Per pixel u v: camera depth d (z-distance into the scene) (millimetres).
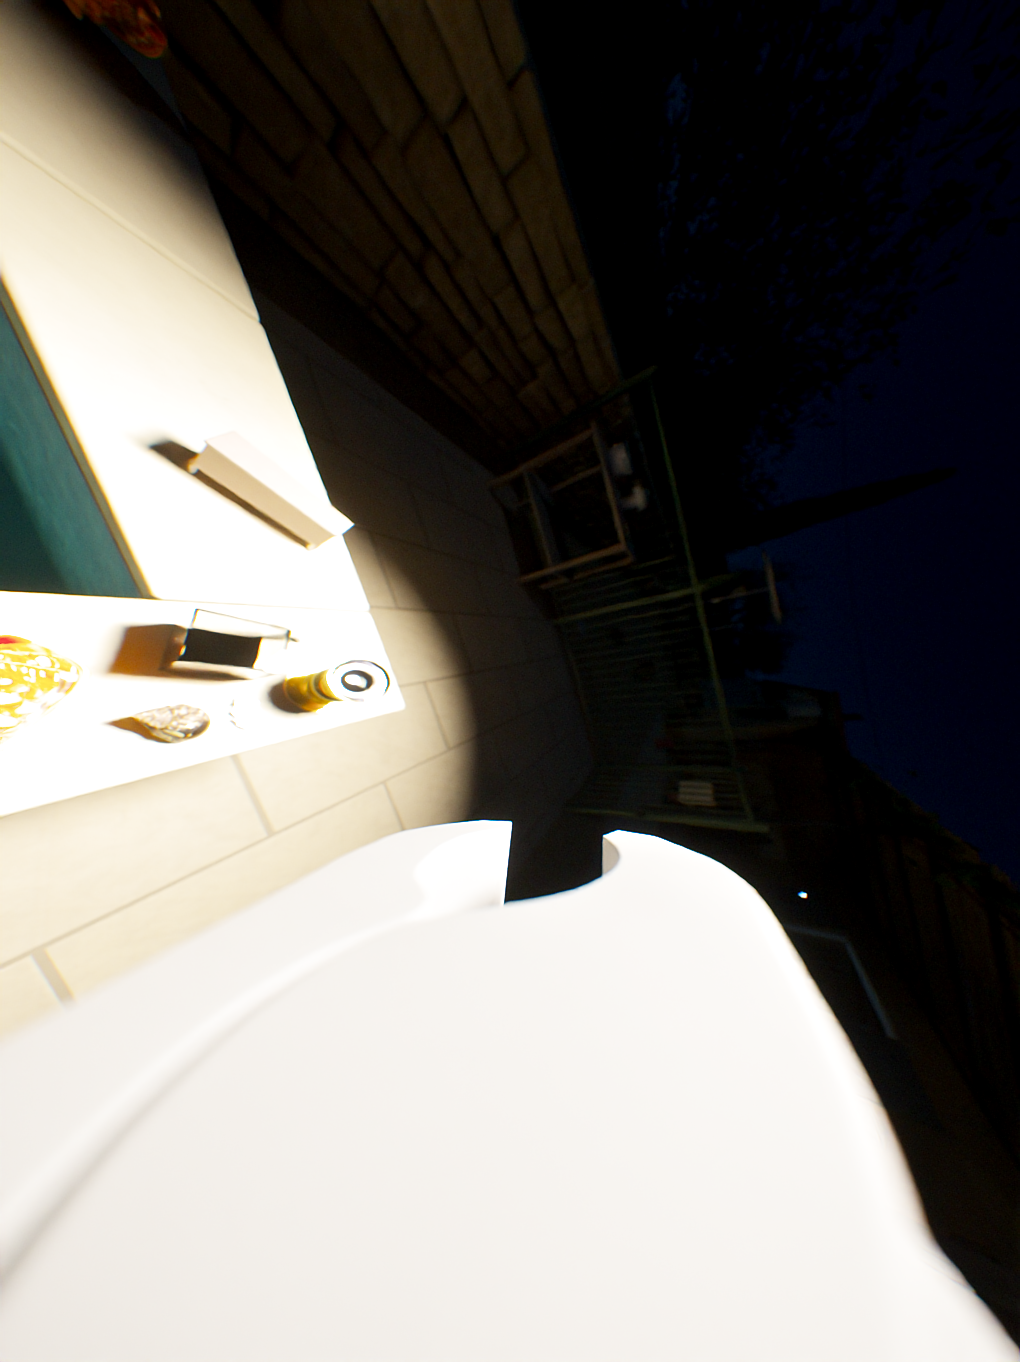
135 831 578
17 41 321
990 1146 2649
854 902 5018
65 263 319
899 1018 3549
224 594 377
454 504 1653
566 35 17890
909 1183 2545
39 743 256
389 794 1020
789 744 5602
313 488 499
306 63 777
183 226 415
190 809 641
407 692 1157
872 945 4348
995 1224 2325
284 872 750
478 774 1399
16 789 244
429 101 860
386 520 1233
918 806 2703
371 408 1281
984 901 2115
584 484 2974
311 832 813
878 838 3750
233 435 355
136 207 377
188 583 351
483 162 977
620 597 5221
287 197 979
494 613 1777
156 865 591
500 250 1211
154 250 384
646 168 3632
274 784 767
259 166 914
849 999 6461
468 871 76
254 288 964
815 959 4842
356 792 931
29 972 470
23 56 322
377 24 749
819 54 2159
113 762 285
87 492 331
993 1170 2539
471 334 1469
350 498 1111
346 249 1117
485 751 1471
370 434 1249
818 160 2535
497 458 2207
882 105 2109
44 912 489
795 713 5742
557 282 1327
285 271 1069
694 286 4970
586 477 2063
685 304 4988
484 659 1609
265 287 995
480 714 1495
